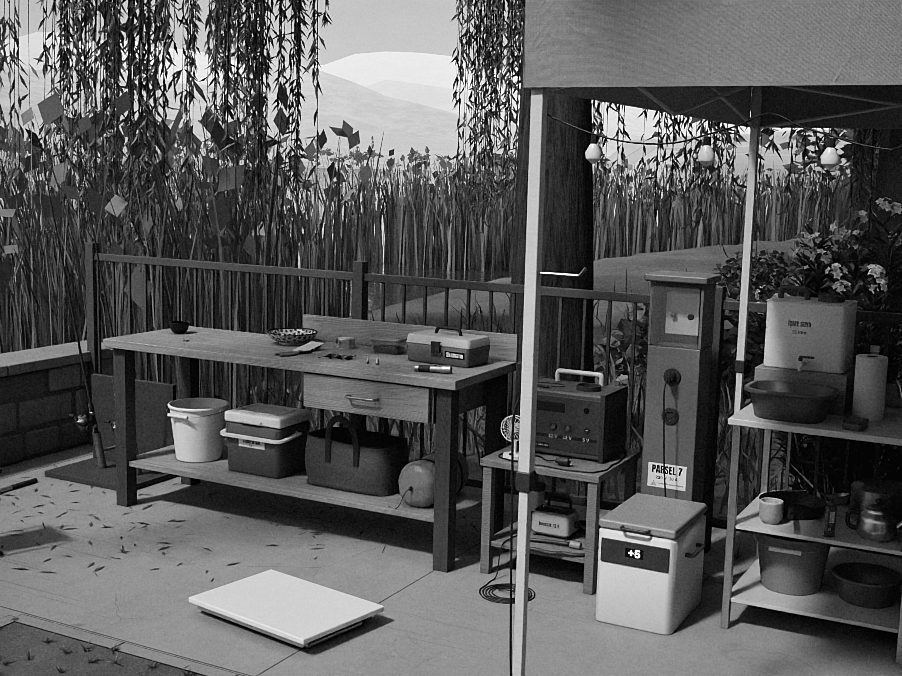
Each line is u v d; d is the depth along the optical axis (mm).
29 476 6191
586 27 2664
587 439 4804
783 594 4391
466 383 4807
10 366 6310
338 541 5260
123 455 5662
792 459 5725
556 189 6866
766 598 4345
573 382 5037
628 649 4147
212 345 5471
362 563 4976
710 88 4013
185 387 6042
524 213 6968
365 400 4901
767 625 4400
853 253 5784
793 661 4077
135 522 5455
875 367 4206
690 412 4694
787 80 2473
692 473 4721
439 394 4801
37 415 6549
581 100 6882
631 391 5323
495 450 5245
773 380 4397
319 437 5287
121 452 5666
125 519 5496
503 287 5551
